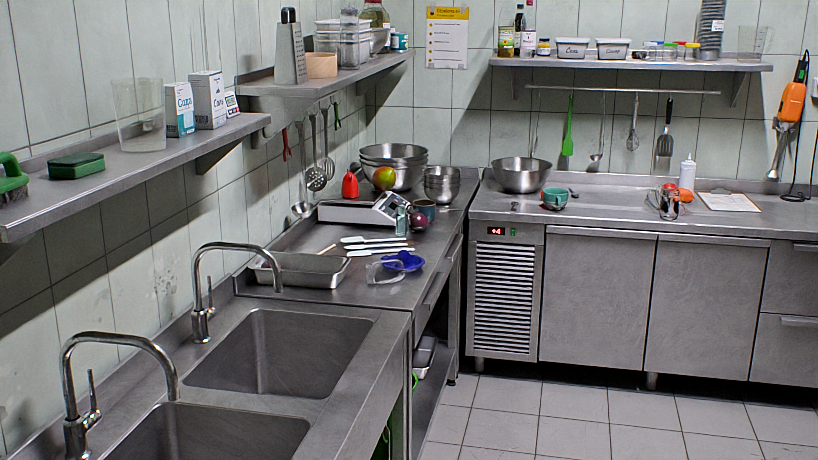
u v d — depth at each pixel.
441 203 3.492
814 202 3.539
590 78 3.716
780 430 3.268
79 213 1.701
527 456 3.084
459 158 3.974
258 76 2.589
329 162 3.196
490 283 3.533
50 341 1.633
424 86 3.898
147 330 2.016
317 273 2.488
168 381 1.516
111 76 1.783
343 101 3.596
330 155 3.457
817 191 3.627
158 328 2.071
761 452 3.114
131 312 1.935
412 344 2.513
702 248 3.264
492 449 3.130
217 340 2.165
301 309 2.371
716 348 3.384
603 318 3.452
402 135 4.001
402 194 3.654
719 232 3.206
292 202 3.018
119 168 1.566
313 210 2.926
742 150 3.669
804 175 3.644
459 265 3.501
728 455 3.094
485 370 3.766
